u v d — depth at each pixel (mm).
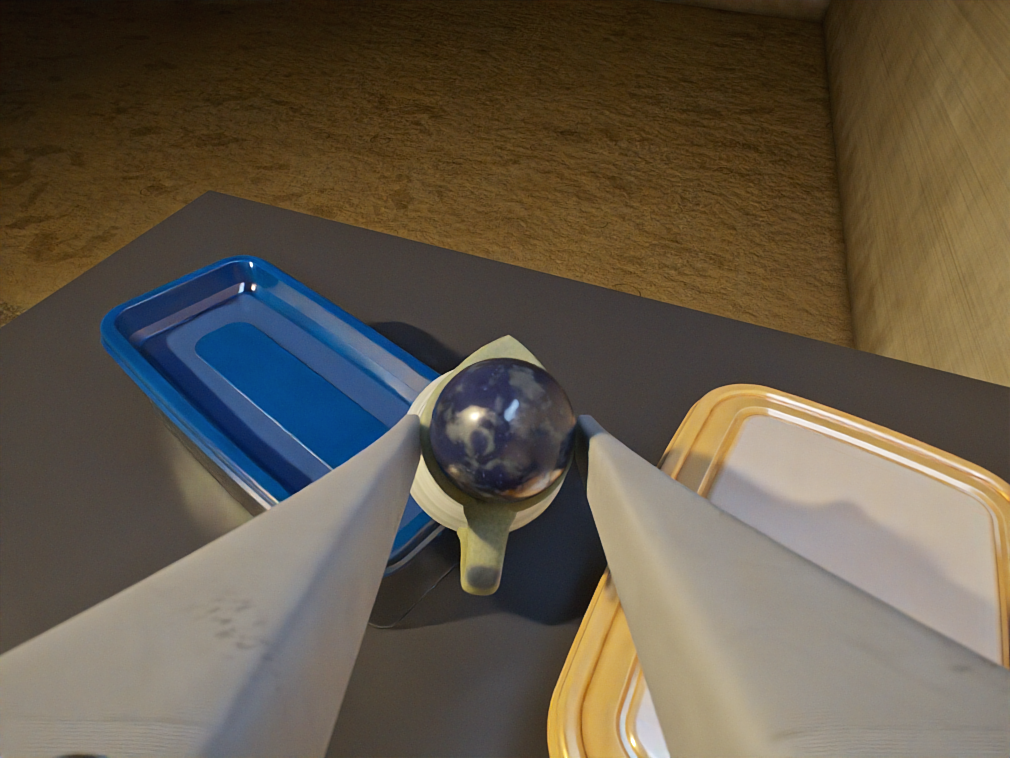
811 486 246
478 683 306
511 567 352
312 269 550
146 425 415
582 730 182
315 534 86
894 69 2044
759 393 285
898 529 234
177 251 561
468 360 158
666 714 73
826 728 50
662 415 441
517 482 133
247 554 80
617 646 199
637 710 184
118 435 408
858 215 1988
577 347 490
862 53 2589
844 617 66
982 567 224
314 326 397
